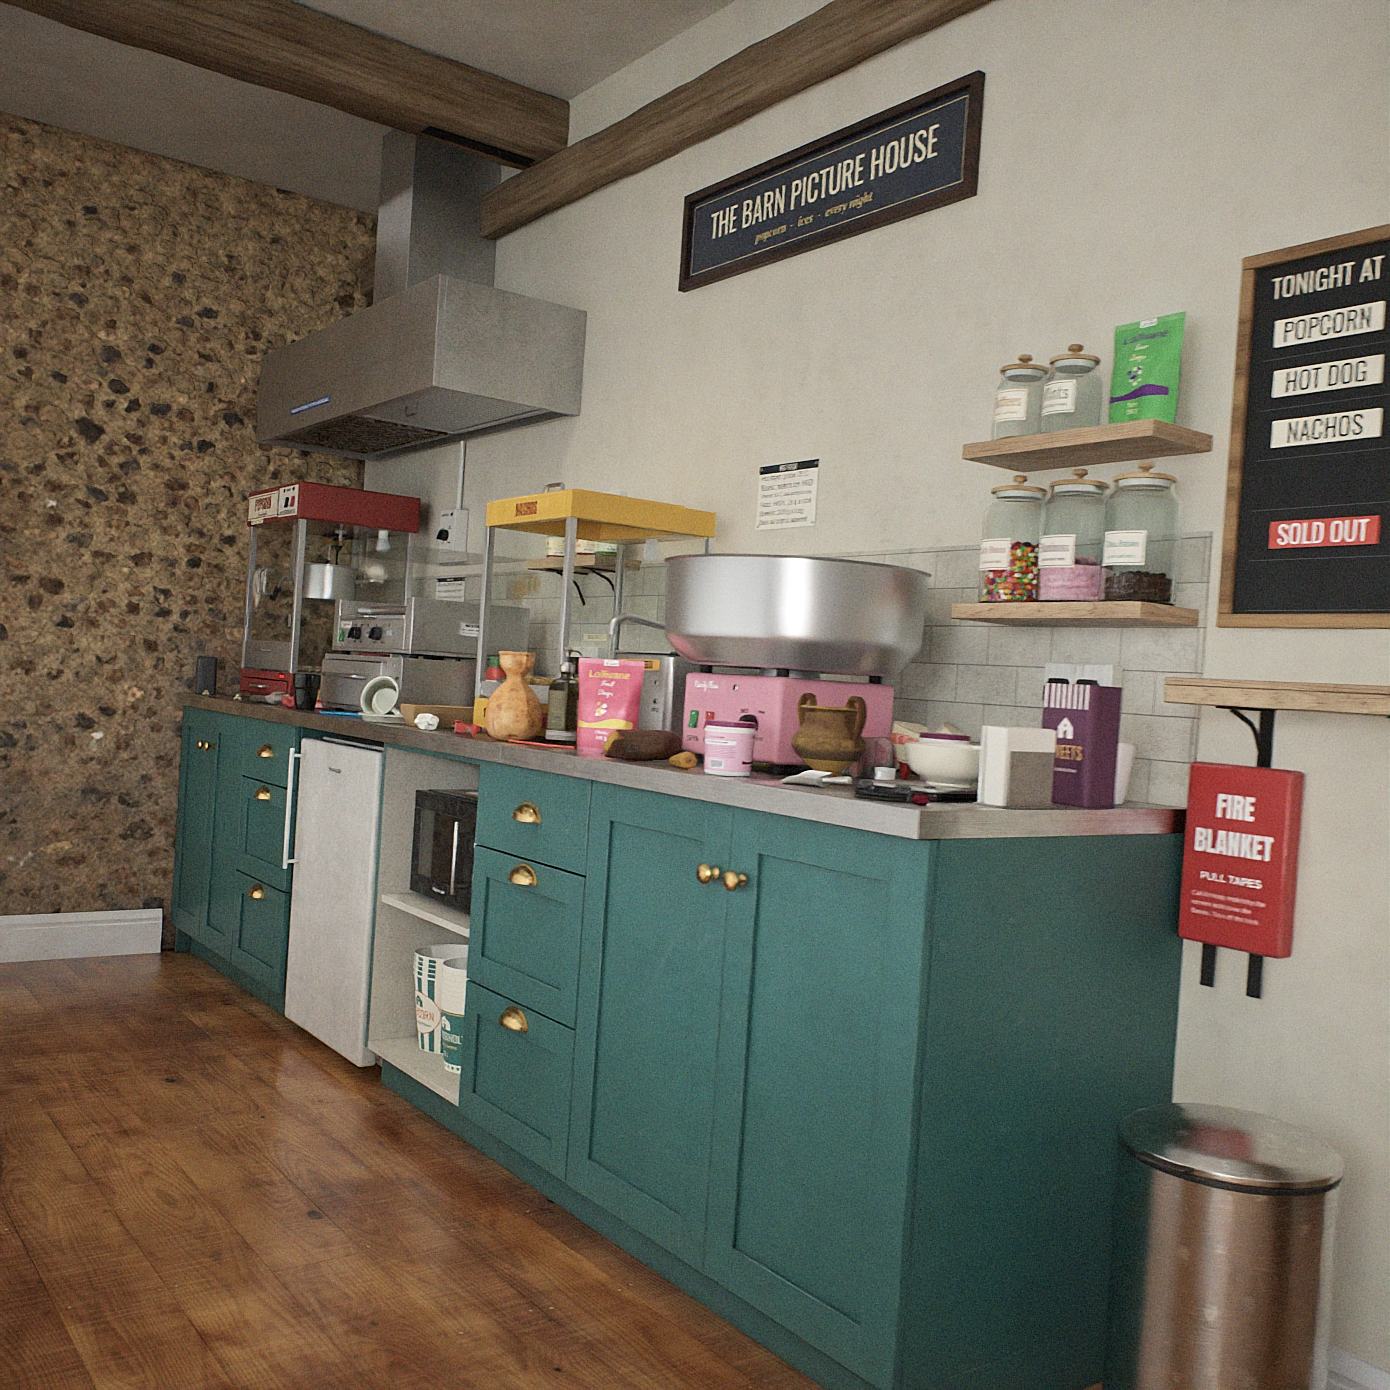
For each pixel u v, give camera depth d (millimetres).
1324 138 2084
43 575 4477
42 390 4437
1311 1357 1738
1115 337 2287
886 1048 1891
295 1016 3760
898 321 2822
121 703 4642
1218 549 2199
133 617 4653
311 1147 2938
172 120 4327
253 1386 1963
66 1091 3197
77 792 4573
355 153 4505
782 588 2322
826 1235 1984
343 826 3543
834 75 3006
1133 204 2362
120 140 4527
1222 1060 2152
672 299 3499
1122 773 2180
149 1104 3145
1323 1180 1728
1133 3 2382
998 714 2546
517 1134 2712
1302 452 2077
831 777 2241
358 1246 2458
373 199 4941
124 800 4663
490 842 2860
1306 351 2079
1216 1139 1782
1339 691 1872
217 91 4080
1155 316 2316
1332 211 2068
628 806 2443
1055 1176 2044
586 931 2538
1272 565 2108
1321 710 1892
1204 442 2198
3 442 4388
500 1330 2179
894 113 2828
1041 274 2521
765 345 3178
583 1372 2064
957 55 2720
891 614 2380
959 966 1891
